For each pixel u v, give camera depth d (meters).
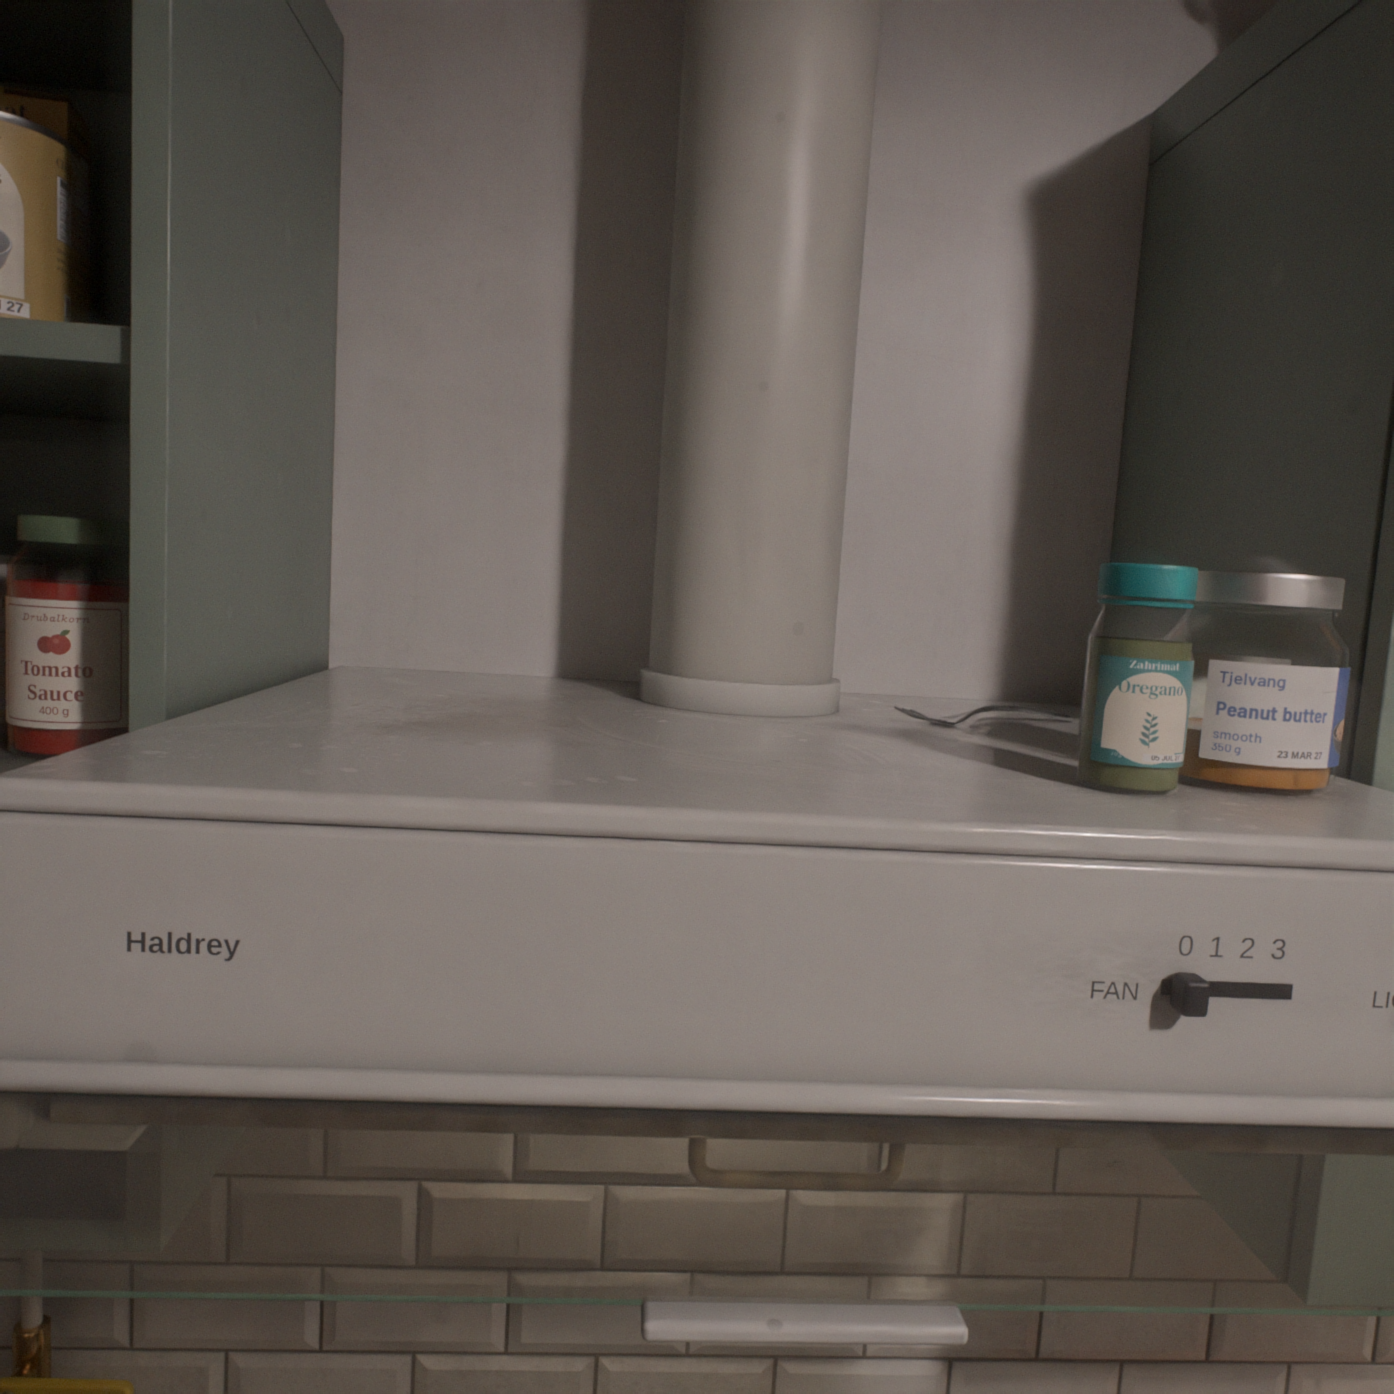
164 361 0.526
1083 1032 0.411
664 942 0.397
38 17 0.667
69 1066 0.380
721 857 0.395
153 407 0.528
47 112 0.692
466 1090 0.387
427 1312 0.895
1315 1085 0.420
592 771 0.457
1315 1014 0.416
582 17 0.803
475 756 0.476
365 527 0.834
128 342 0.535
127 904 0.384
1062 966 0.408
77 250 0.720
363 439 0.826
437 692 0.702
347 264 0.812
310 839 0.385
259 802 0.383
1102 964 0.409
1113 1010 0.411
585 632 0.853
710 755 0.517
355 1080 0.385
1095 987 0.410
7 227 0.564
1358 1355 0.953
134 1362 0.885
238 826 0.384
